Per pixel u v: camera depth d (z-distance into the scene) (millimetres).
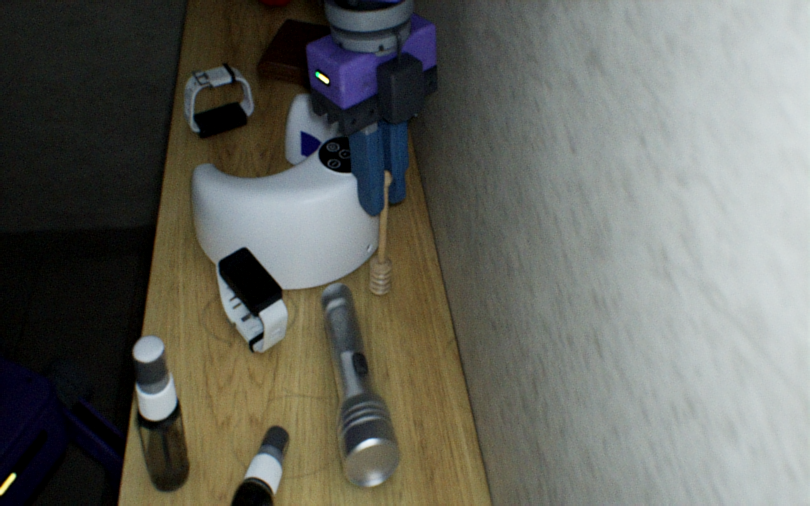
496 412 561
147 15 1687
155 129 1844
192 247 737
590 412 381
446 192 712
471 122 607
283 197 663
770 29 230
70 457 1609
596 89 361
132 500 556
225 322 677
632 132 325
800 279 220
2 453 1136
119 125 1823
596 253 367
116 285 1947
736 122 249
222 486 569
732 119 251
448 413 630
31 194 1888
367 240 727
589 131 371
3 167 1836
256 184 676
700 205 273
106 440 1315
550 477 446
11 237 1937
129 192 1929
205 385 629
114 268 1987
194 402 617
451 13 665
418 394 641
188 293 697
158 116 1826
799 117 219
